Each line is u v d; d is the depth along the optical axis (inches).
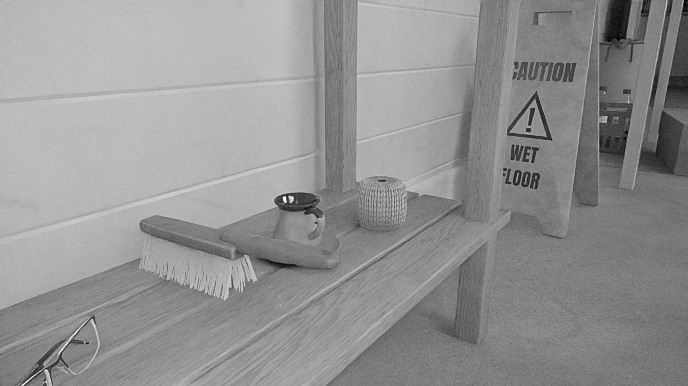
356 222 29.60
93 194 23.27
